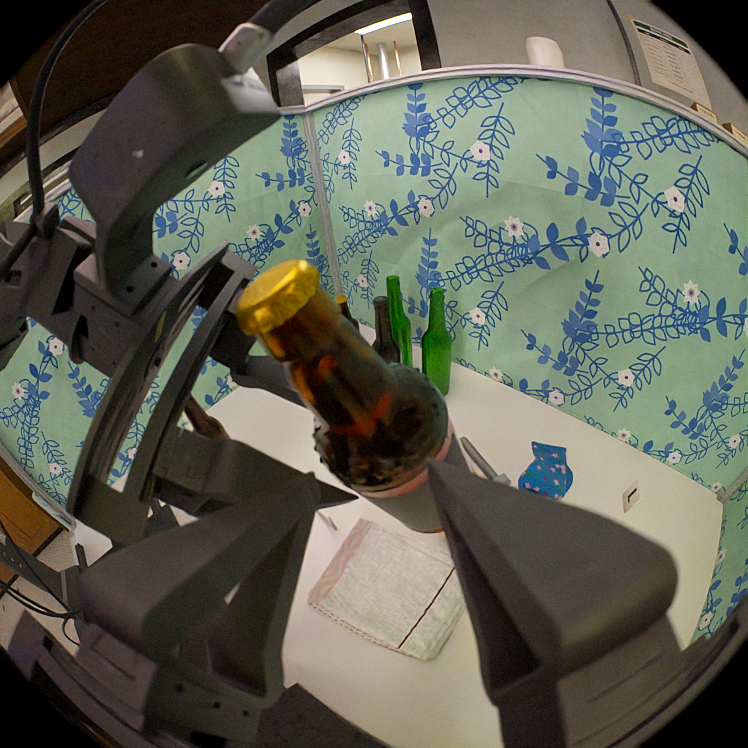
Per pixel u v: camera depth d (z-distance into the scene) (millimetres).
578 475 446
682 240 222
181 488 76
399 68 1674
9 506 605
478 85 304
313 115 549
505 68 244
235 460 85
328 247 793
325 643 300
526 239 438
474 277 561
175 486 76
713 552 179
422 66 636
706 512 257
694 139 101
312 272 82
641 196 244
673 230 228
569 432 522
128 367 70
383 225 641
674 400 340
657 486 365
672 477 362
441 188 490
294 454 580
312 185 675
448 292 629
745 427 191
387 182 560
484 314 594
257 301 76
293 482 83
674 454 367
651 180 214
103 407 59
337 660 277
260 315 76
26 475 301
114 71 440
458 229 522
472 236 511
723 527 194
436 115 392
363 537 415
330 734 156
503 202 427
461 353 701
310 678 251
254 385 161
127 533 55
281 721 169
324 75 1685
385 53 1582
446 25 453
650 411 393
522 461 498
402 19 971
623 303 361
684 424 332
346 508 481
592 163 274
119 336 78
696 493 303
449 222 526
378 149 518
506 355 608
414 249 624
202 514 104
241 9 469
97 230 51
